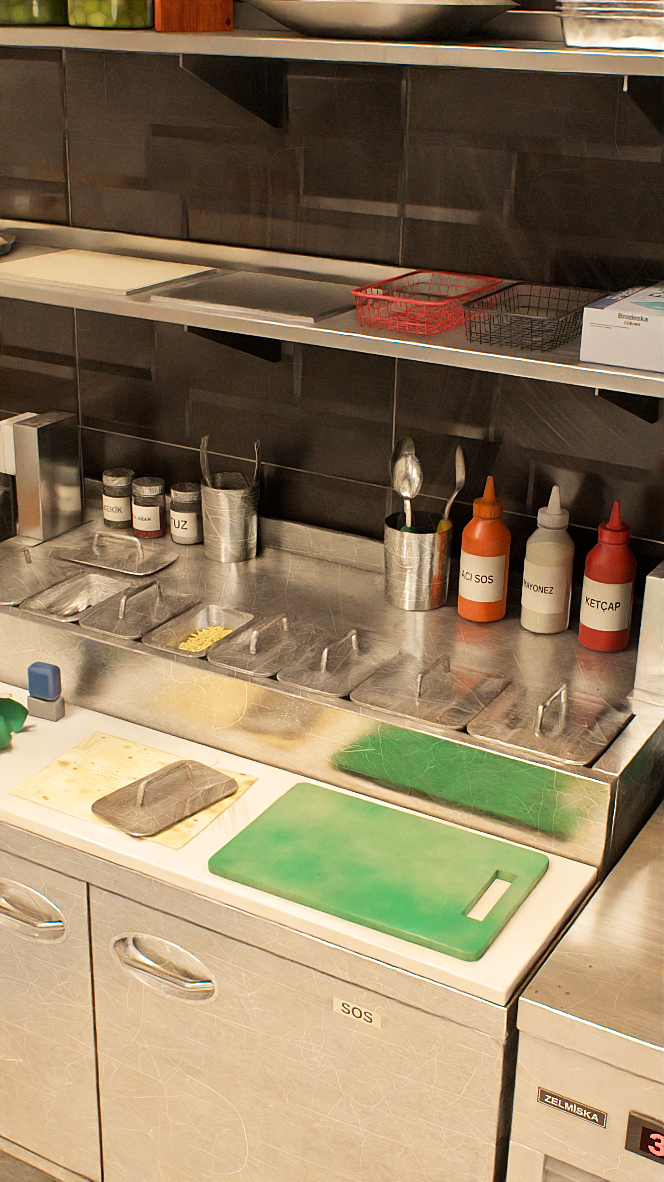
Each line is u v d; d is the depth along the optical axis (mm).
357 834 1722
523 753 1711
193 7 1898
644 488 1993
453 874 1648
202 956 1691
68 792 1817
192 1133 1805
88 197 2310
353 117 2034
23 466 2285
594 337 1678
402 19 1703
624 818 1731
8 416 2552
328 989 1605
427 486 2167
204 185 2194
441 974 1511
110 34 1846
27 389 2508
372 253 2087
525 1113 1522
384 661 1924
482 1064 1527
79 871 1744
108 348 2387
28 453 2270
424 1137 1605
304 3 1749
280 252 2145
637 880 1666
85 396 2447
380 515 2225
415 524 2144
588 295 1878
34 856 1777
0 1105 1994
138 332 2348
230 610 2082
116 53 2198
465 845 1704
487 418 2080
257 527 2317
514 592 2118
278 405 2257
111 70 2211
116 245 2289
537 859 1680
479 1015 1501
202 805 1781
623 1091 1447
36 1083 1935
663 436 1956
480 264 2009
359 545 2229
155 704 1966
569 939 1559
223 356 2277
